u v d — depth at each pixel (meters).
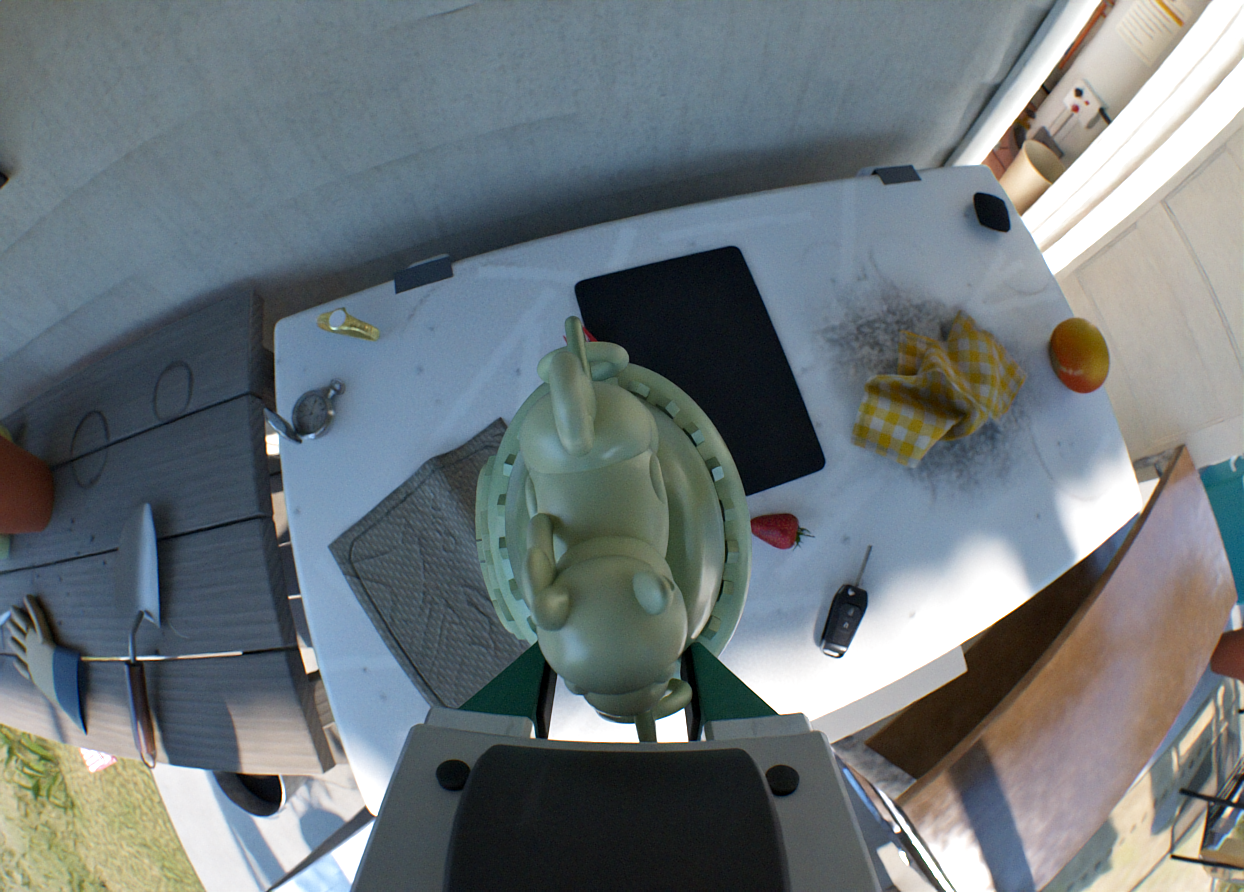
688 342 0.454
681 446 0.122
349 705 0.343
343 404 0.429
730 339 0.457
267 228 0.476
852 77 0.519
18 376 0.420
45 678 0.286
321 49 0.313
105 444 0.427
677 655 0.069
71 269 0.352
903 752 0.898
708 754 0.062
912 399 0.433
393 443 0.419
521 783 0.051
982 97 0.596
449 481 0.396
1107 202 1.039
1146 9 0.814
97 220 0.329
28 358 0.410
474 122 0.455
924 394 0.446
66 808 0.637
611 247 0.487
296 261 0.540
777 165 0.676
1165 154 0.784
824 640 0.369
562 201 0.615
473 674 0.360
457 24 0.352
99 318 0.445
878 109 0.593
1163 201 0.847
